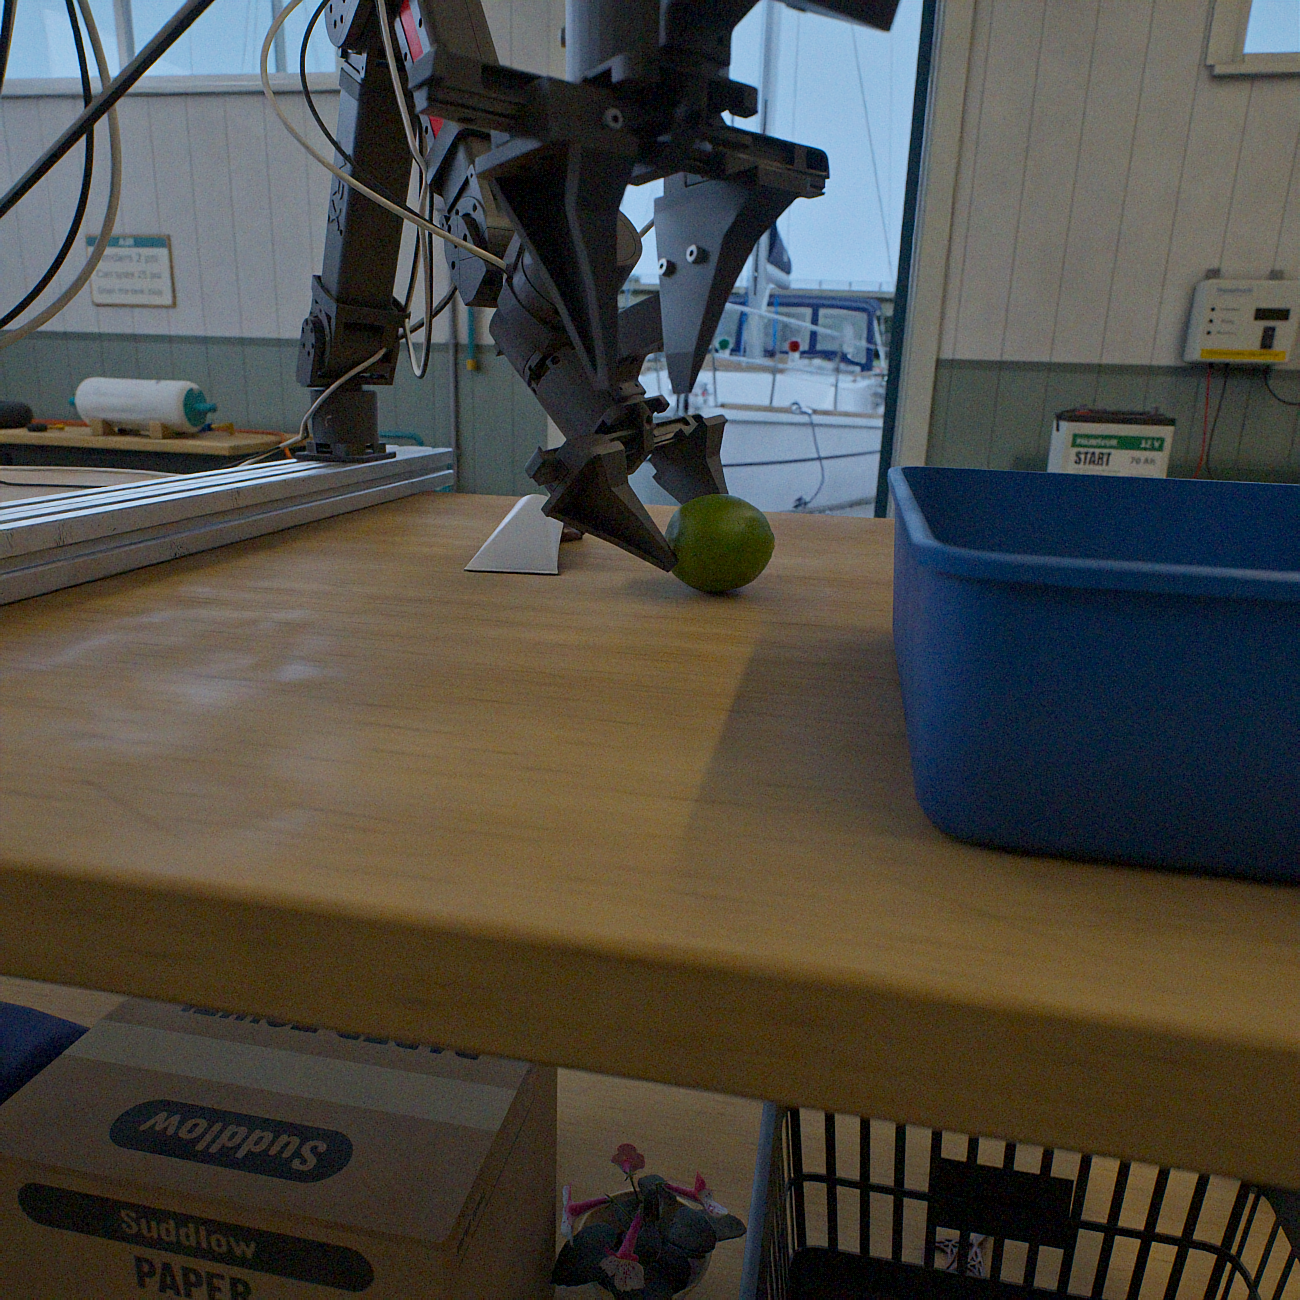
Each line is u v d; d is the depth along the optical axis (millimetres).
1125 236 2753
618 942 244
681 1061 247
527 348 631
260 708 394
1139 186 2716
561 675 449
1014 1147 846
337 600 573
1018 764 281
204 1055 745
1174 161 2685
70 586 580
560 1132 1074
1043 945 247
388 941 254
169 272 3315
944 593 277
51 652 457
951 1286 873
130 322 3396
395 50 761
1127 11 2618
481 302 662
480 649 486
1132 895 273
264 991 267
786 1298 835
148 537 650
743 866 282
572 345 629
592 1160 1038
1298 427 2793
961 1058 231
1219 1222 988
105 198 3298
